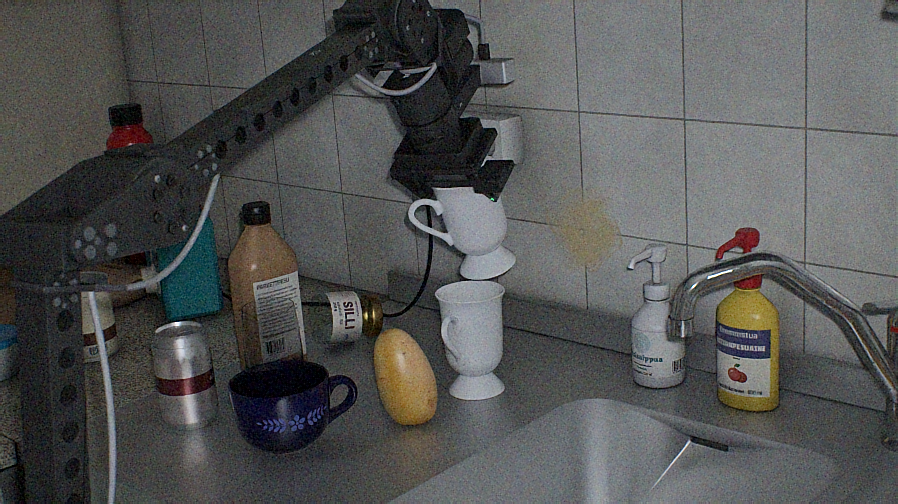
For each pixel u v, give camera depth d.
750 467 1.257
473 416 1.352
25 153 2.002
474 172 1.259
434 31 1.213
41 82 2.006
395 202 1.734
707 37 1.323
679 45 1.350
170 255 1.713
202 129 0.971
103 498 1.335
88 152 2.090
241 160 1.959
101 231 0.828
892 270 1.245
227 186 2.003
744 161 1.331
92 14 2.059
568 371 1.459
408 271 1.753
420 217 1.707
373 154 1.740
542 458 1.342
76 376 0.850
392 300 1.776
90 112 2.082
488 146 1.282
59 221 0.837
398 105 1.242
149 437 1.360
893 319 1.164
